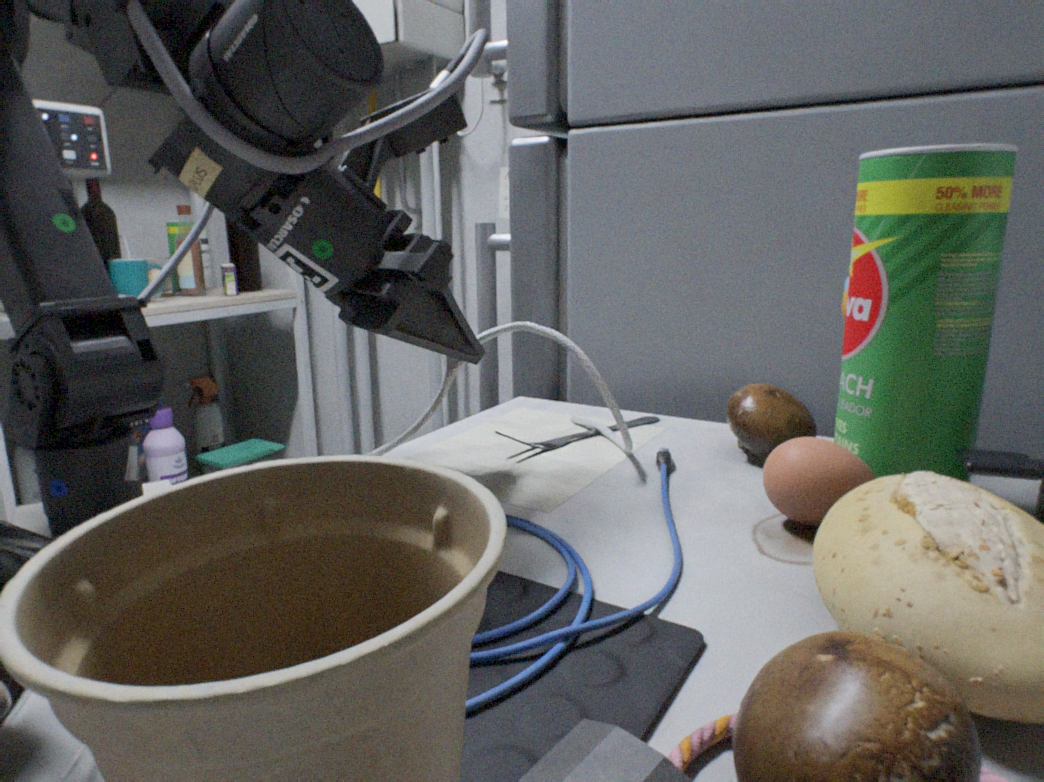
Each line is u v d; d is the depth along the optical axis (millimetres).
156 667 161
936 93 478
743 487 401
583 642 251
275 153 320
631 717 212
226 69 294
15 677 106
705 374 591
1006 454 325
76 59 1679
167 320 1511
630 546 330
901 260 333
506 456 460
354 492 185
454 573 165
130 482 483
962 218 319
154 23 320
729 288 566
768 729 167
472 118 1509
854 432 365
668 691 224
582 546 331
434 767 135
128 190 1816
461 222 1577
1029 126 446
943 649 198
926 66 468
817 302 533
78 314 439
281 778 113
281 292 1772
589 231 620
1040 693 185
